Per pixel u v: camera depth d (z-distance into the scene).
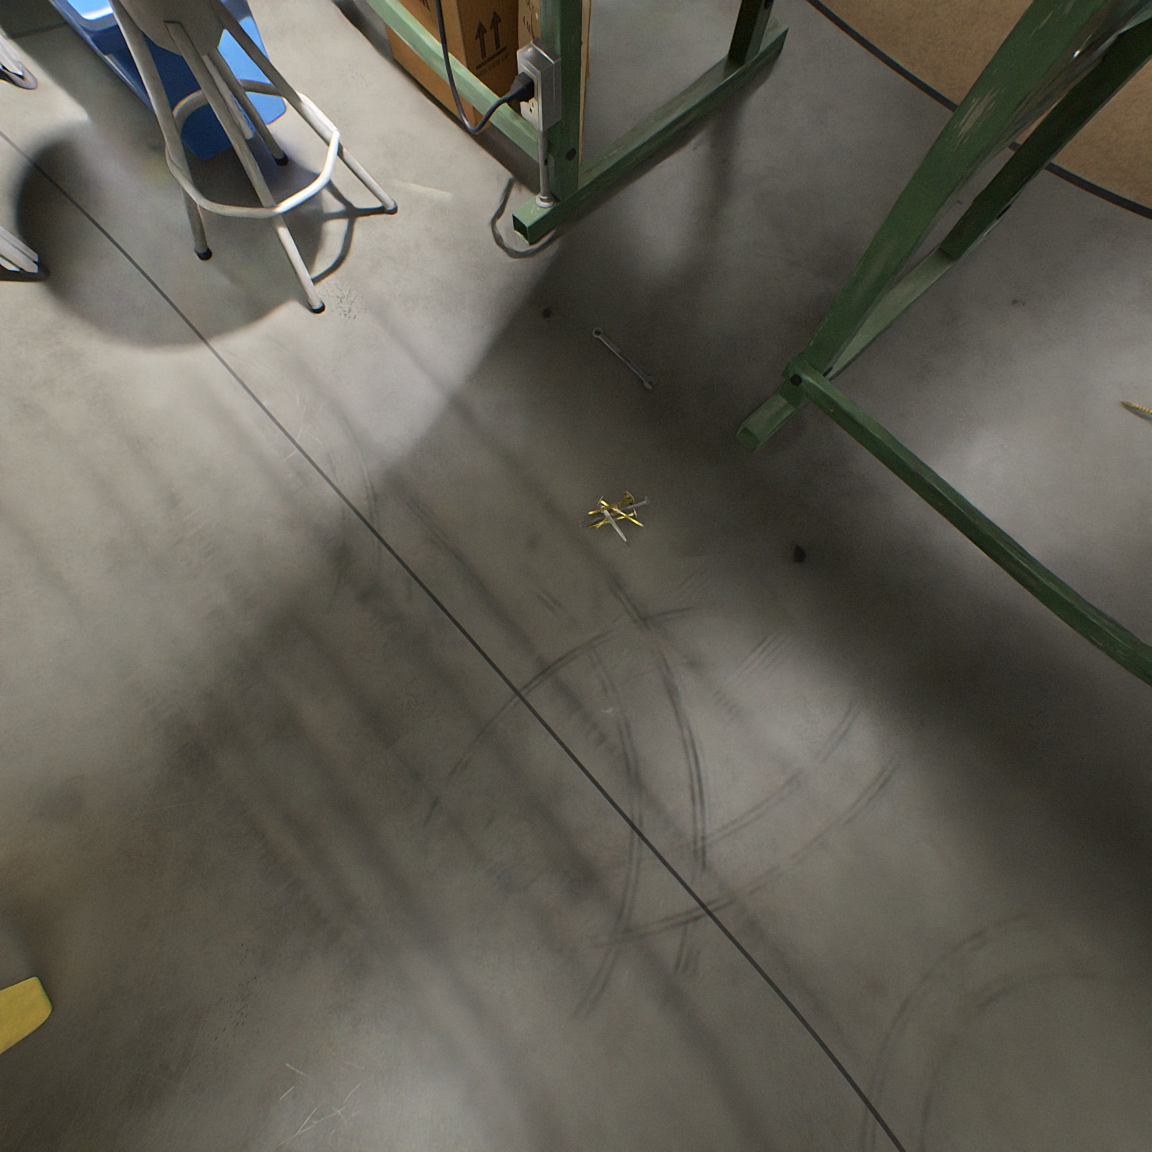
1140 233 1.347
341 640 1.091
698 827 1.016
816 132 1.430
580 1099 0.914
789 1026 0.941
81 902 0.978
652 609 1.114
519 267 1.315
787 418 1.182
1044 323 1.294
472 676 1.077
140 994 0.948
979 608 1.124
